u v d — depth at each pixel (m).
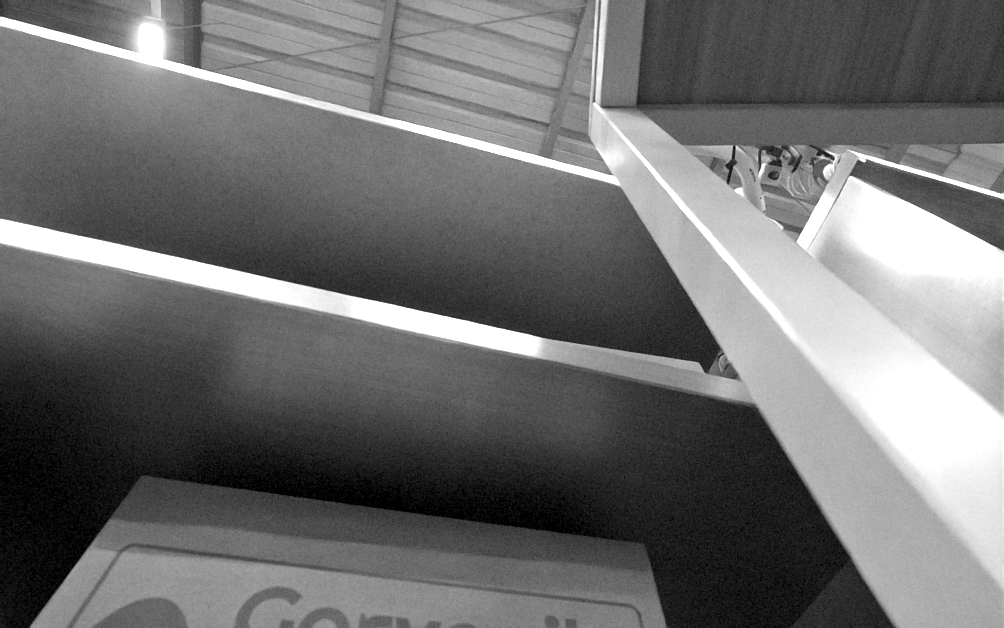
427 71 3.152
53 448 0.420
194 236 0.732
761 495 0.452
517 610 0.350
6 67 0.630
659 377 0.404
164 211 0.715
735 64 0.491
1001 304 0.485
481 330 0.397
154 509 0.358
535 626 0.343
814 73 0.495
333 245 0.741
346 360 0.384
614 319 0.801
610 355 0.413
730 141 0.491
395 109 3.250
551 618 0.350
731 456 0.431
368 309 0.382
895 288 0.601
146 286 0.354
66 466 0.429
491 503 0.453
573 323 0.803
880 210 0.646
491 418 0.410
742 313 0.197
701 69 0.493
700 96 0.504
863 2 0.468
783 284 0.190
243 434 0.415
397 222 0.726
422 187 0.704
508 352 0.383
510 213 0.722
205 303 0.361
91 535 0.468
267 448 0.422
